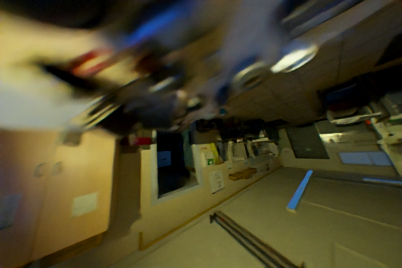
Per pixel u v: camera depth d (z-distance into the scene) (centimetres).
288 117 294.6
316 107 224.9
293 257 104.3
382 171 292.6
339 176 311.2
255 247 107.7
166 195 159.0
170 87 20.5
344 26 19.3
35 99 25.6
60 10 10.8
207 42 19.5
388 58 96.0
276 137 389.5
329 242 116.3
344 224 138.5
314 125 407.5
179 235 143.6
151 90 33.8
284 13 14.9
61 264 90.5
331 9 13.6
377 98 122.1
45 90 18.3
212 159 217.8
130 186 134.0
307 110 241.7
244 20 17.1
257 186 289.0
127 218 123.8
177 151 522.9
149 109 35.5
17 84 22.6
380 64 103.3
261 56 23.7
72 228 77.0
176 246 127.4
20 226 65.7
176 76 21.3
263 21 17.4
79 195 83.3
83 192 85.0
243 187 273.9
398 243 109.0
